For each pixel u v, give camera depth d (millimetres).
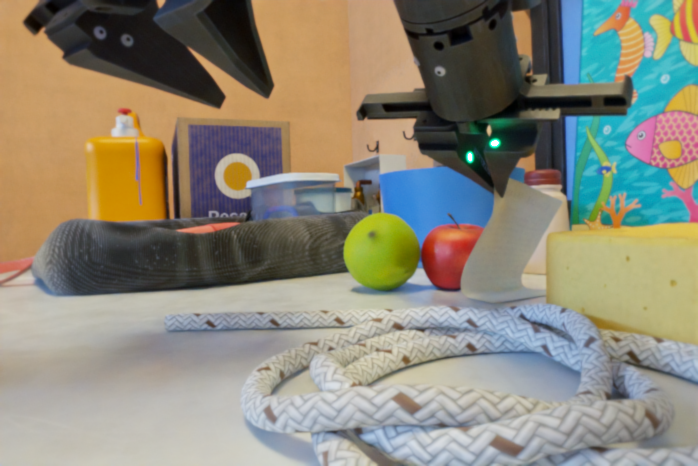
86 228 418
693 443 129
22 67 1233
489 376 194
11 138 1231
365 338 229
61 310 362
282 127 935
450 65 247
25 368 217
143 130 1353
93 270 423
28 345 259
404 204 569
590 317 239
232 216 883
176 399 178
